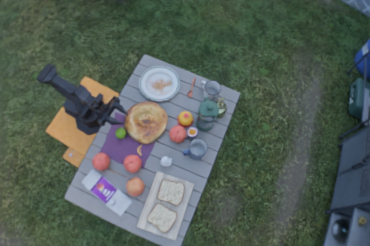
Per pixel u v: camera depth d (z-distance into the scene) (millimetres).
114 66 2234
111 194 1180
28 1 2419
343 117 2363
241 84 2332
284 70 2460
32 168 1822
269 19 2694
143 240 1763
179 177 1264
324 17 2867
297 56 2539
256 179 2035
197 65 2334
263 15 2702
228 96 1461
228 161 2059
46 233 1669
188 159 1302
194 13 2566
